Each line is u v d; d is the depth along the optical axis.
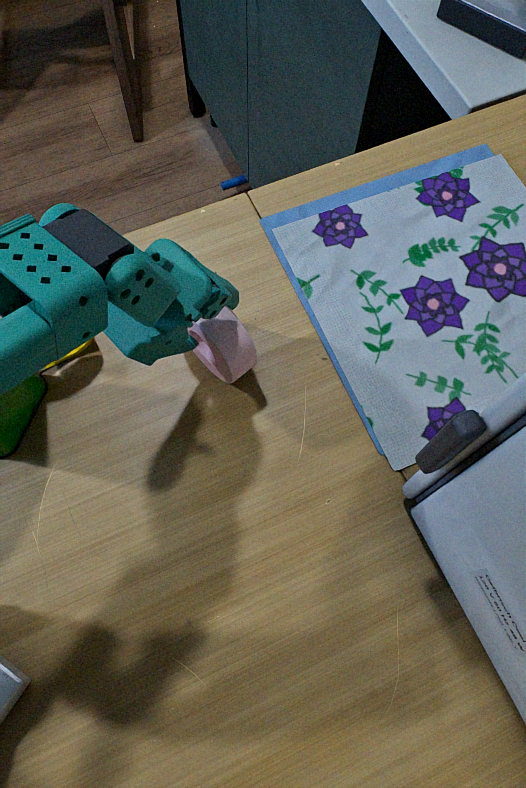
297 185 0.522
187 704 0.365
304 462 0.426
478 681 0.373
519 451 0.243
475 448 0.285
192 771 0.351
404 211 0.511
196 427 0.434
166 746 0.356
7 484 0.415
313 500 0.415
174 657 0.375
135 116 1.616
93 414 0.436
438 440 0.282
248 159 1.384
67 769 0.350
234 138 1.419
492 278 0.487
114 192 1.635
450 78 0.578
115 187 1.642
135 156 1.686
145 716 0.362
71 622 0.381
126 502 0.412
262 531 0.406
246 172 1.436
